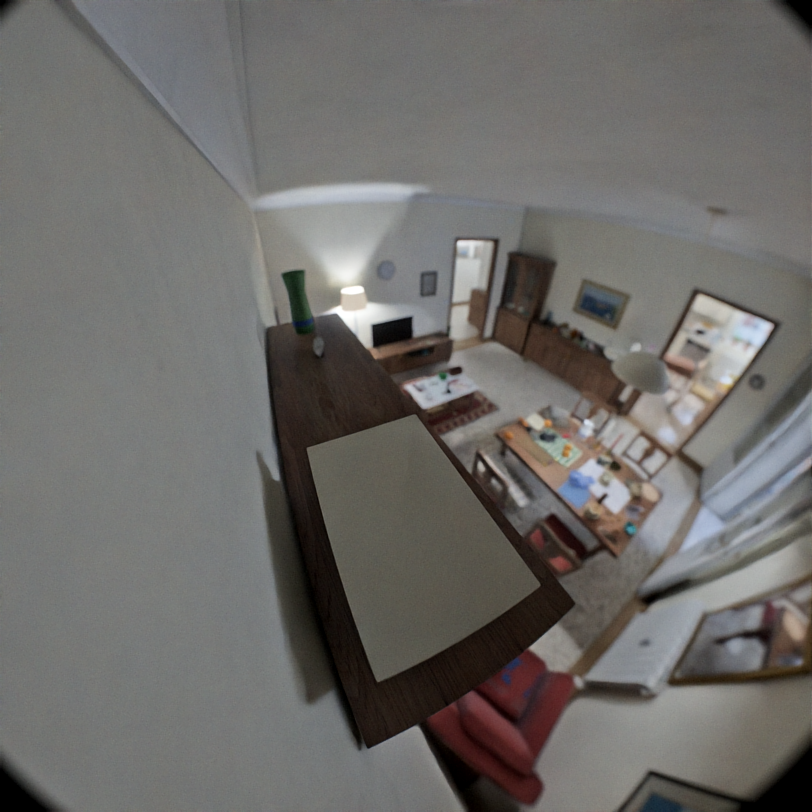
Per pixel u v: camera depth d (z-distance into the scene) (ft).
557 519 6.168
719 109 0.609
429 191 8.742
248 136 1.673
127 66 0.300
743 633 1.729
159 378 0.481
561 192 5.315
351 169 3.999
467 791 2.334
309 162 3.138
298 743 0.332
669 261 7.713
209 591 0.386
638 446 9.690
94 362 0.285
